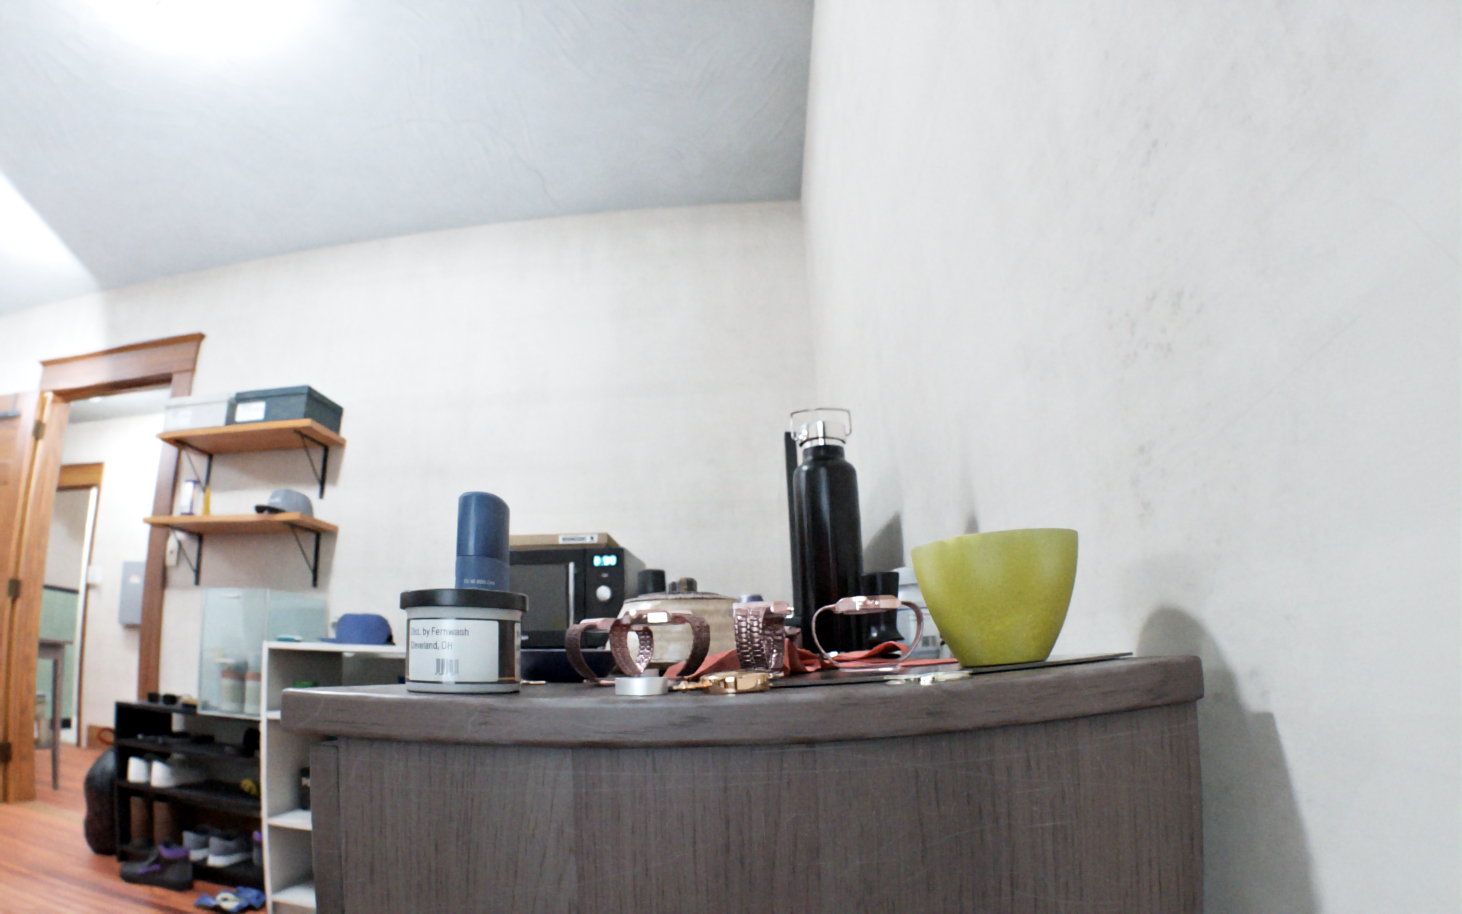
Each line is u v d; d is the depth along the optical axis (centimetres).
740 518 245.7
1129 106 37.5
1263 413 28.8
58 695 277.2
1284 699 27.0
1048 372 54.9
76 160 199.2
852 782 30.2
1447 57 15.4
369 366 267.4
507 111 218.4
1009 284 62.1
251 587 246.2
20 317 289.7
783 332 262.6
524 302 270.8
